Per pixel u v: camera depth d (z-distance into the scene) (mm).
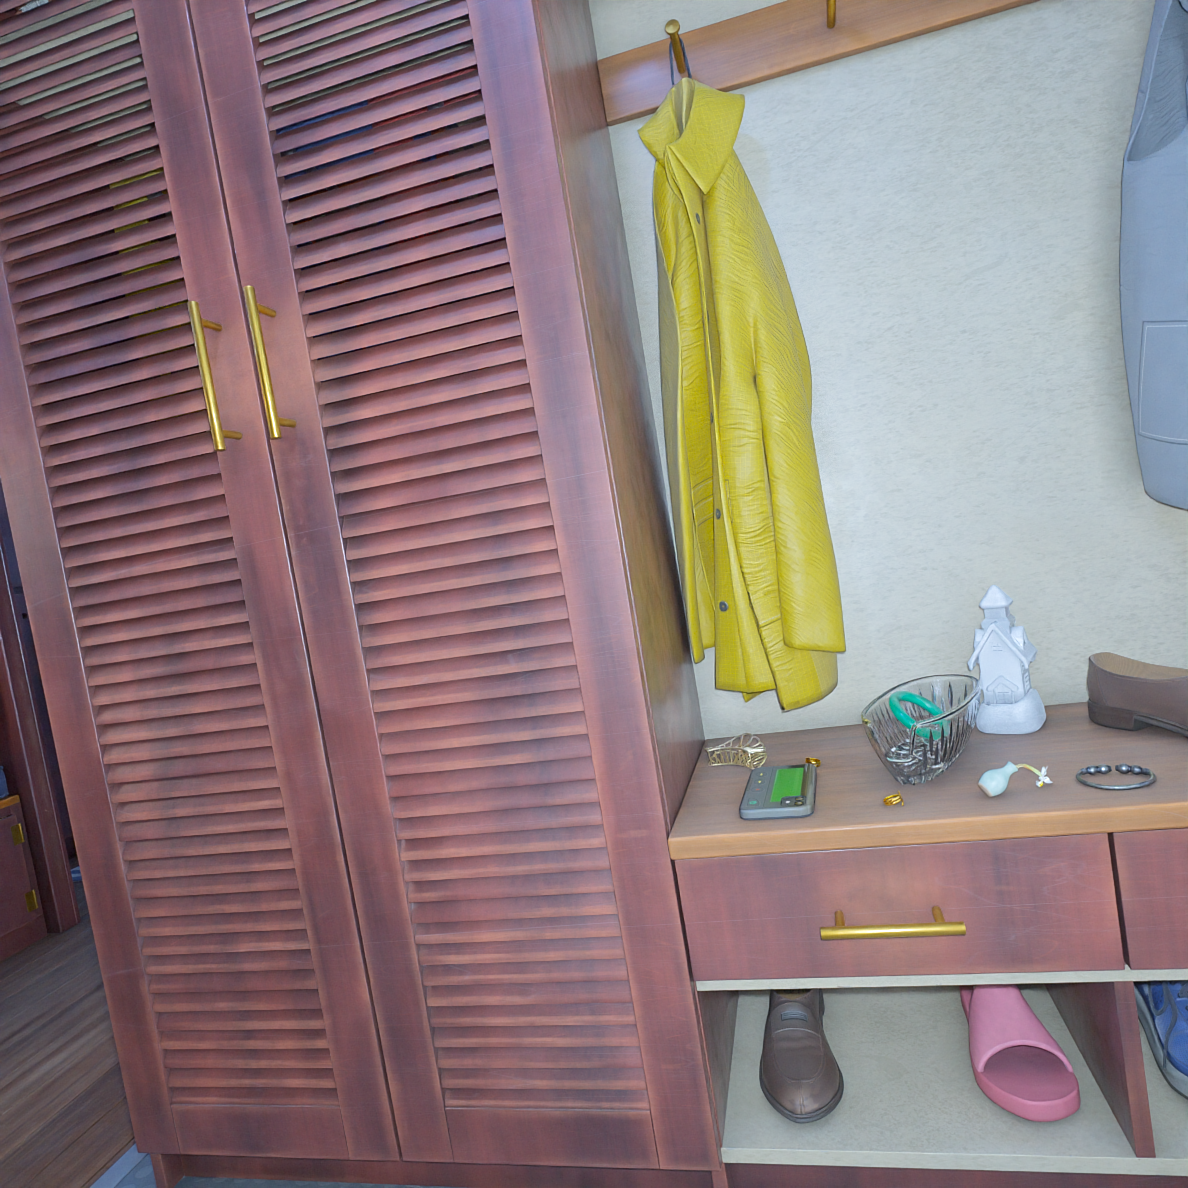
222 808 1022
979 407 1129
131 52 954
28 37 992
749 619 1100
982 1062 945
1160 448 1003
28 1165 1232
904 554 1169
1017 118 1085
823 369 1172
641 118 1198
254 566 976
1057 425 1108
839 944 854
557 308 861
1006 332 1112
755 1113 971
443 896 961
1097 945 795
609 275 1037
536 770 924
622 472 932
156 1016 1081
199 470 985
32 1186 1183
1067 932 801
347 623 954
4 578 2143
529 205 858
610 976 921
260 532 970
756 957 876
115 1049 1525
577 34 1065
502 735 925
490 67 854
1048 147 1080
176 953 1060
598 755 897
